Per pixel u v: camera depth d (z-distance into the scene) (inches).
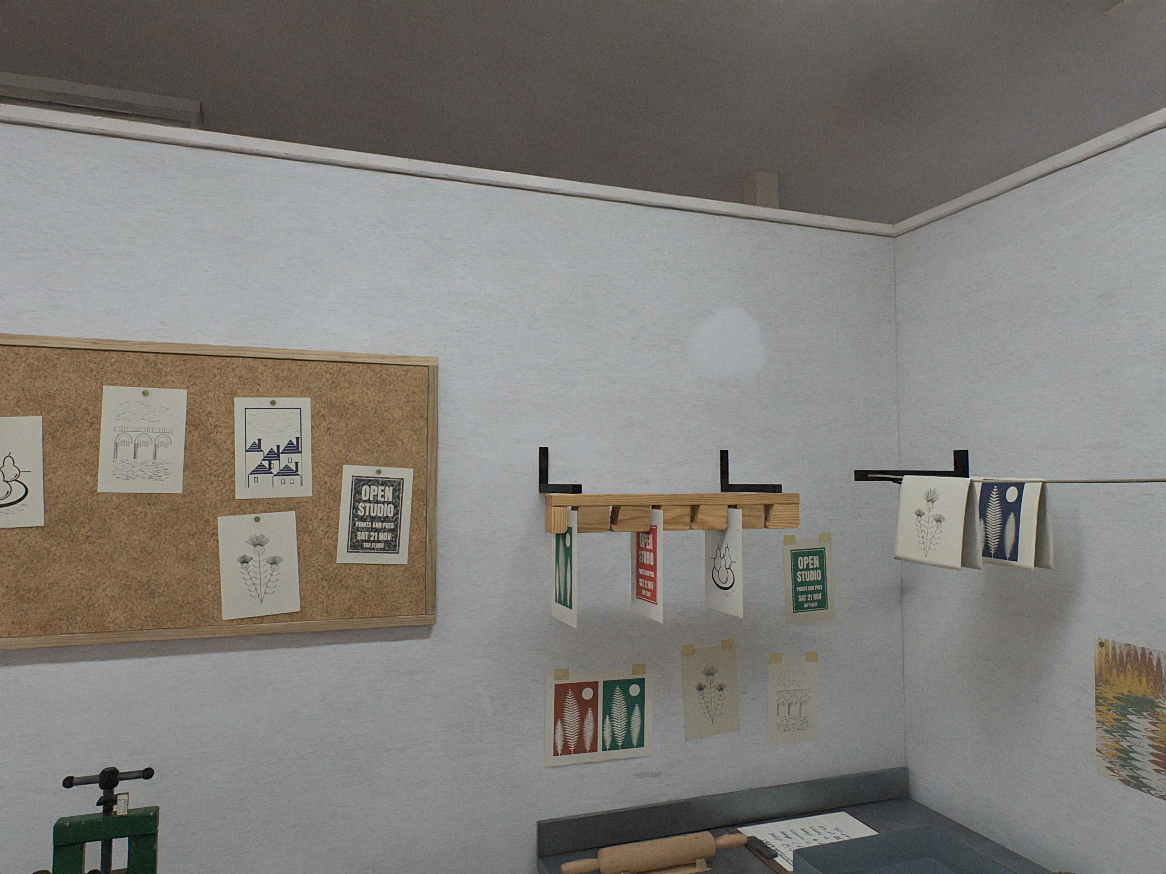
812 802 71.37
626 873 58.64
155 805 55.22
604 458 67.91
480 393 64.56
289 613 58.14
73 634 53.41
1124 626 56.79
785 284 75.05
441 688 62.25
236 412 57.61
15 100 81.19
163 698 55.73
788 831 67.07
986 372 68.70
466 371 64.26
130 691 55.07
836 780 72.35
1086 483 59.76
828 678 74.35
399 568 60.96
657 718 68.29
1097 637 58.62
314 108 89.17
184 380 56.61
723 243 73.00
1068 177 61.67
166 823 55.39
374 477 60.62
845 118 91.46
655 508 60.71
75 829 47.92
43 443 53.50
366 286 61.94
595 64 79.68
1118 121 92.14
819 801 71.62
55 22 72.50
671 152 100.97
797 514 63.90
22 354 53.37
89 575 54.00
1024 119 91.66
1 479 52.52
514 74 81.66
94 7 70.19
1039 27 73.10
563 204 67.87
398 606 60.79
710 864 61.64
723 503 61.59
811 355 75.61
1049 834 62.10
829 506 75.40
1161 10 69.53
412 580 61.25
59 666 53.74
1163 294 54.67
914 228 77.04
